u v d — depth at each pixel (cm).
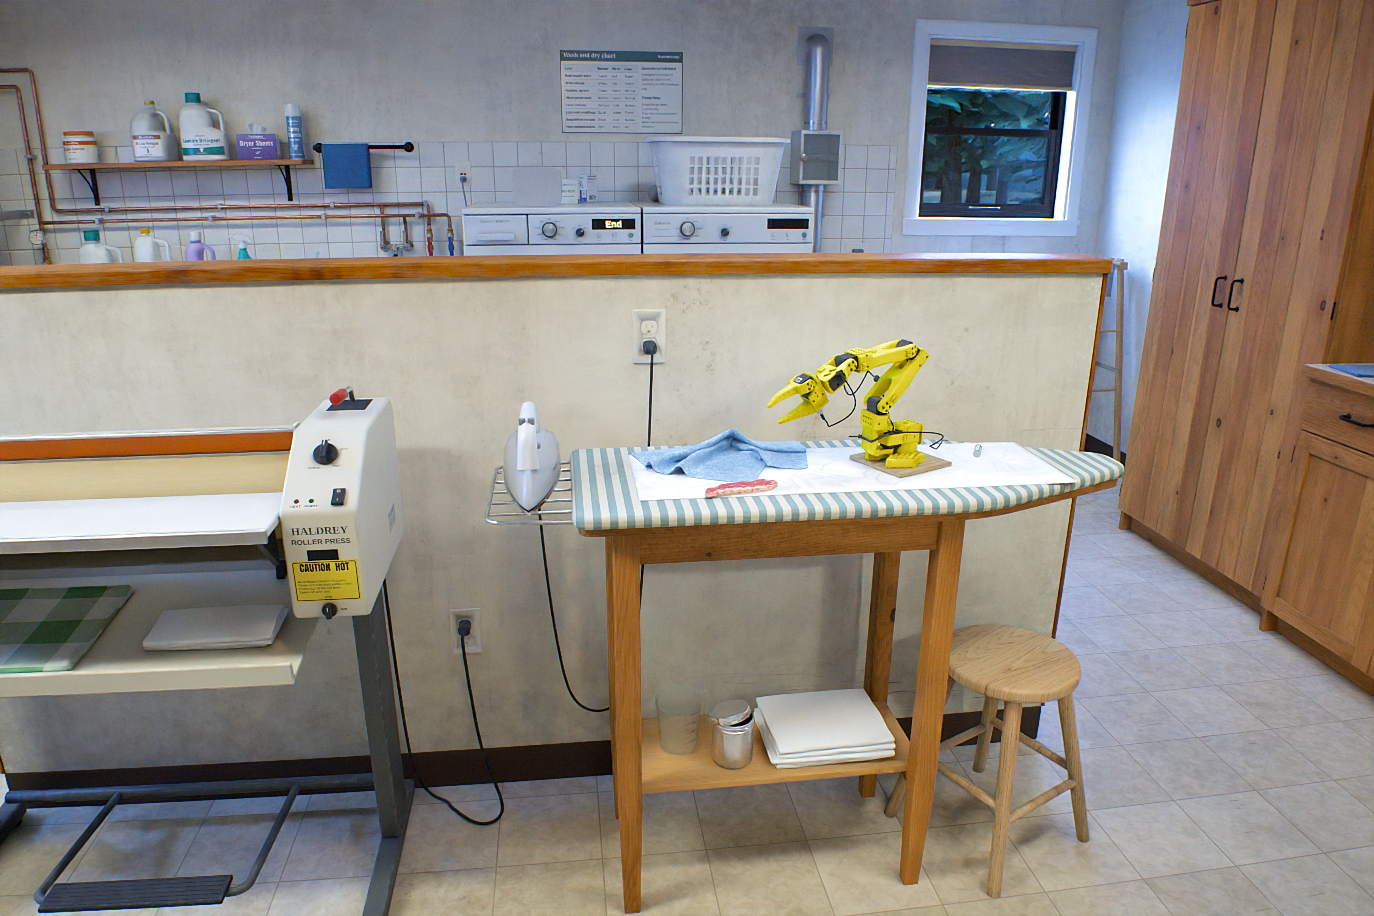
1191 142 323.3
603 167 425.1
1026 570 224.2
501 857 198.0
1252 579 302.3
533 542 204.8
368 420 163.3
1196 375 327.2
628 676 165.3
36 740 203.8
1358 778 221.7
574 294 189.2
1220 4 303.6
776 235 365.4
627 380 196.2
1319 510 269.0
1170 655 281.5
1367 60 246.6
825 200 443.2
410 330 187.0
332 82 398.3
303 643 161.6
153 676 148.7
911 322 200.6
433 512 199.6
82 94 385.6
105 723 204.7
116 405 183.5
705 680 221.7
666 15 408.1
